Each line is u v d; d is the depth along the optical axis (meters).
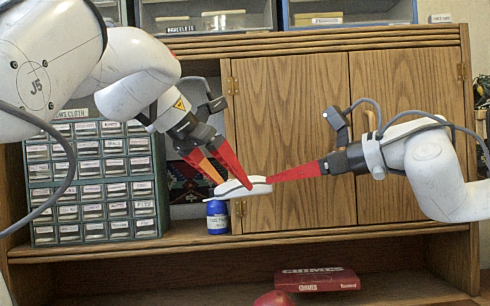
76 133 1.034
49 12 0.399
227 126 1.008
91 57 0.449
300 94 1.010
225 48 0.998
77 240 1.057
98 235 1.102
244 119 1.008
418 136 0.705
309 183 1.020
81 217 1.032
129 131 1.065
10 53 0.347
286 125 1.012
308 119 1.013
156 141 1.063
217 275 1.288
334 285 1.032
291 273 1.118
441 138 0.681
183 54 0.998
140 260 1.278
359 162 0.770
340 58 1.009
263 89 1.006
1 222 0.999
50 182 1.026
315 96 1.011
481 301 1.011
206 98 1.300
